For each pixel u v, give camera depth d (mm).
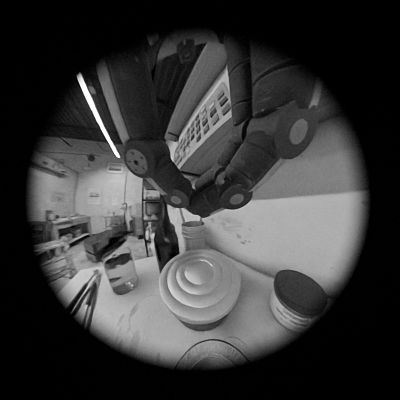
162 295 77
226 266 140
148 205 1807
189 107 517
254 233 211
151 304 95
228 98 233
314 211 90
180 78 783
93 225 1529
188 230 288
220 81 260
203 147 211
